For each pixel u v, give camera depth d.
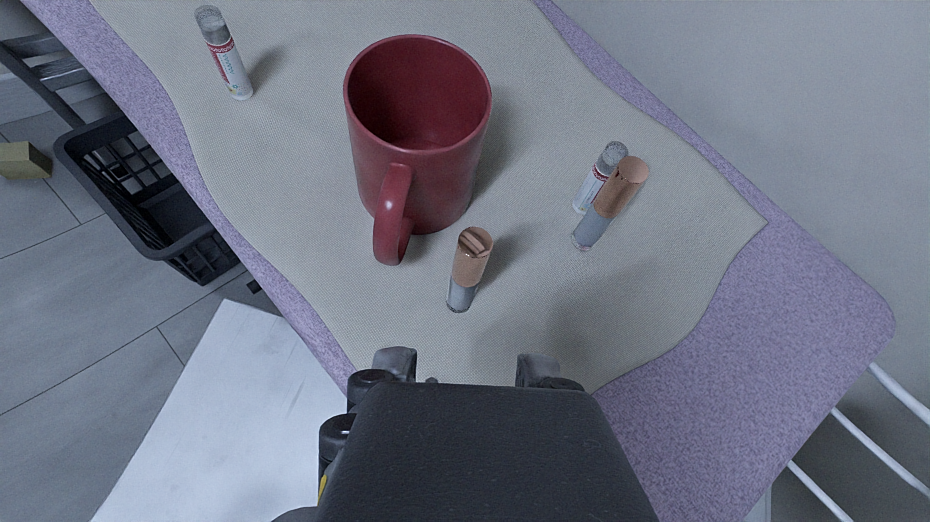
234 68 0.364
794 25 0.387
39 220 1.236
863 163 0.405
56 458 1.061
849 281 0.399
